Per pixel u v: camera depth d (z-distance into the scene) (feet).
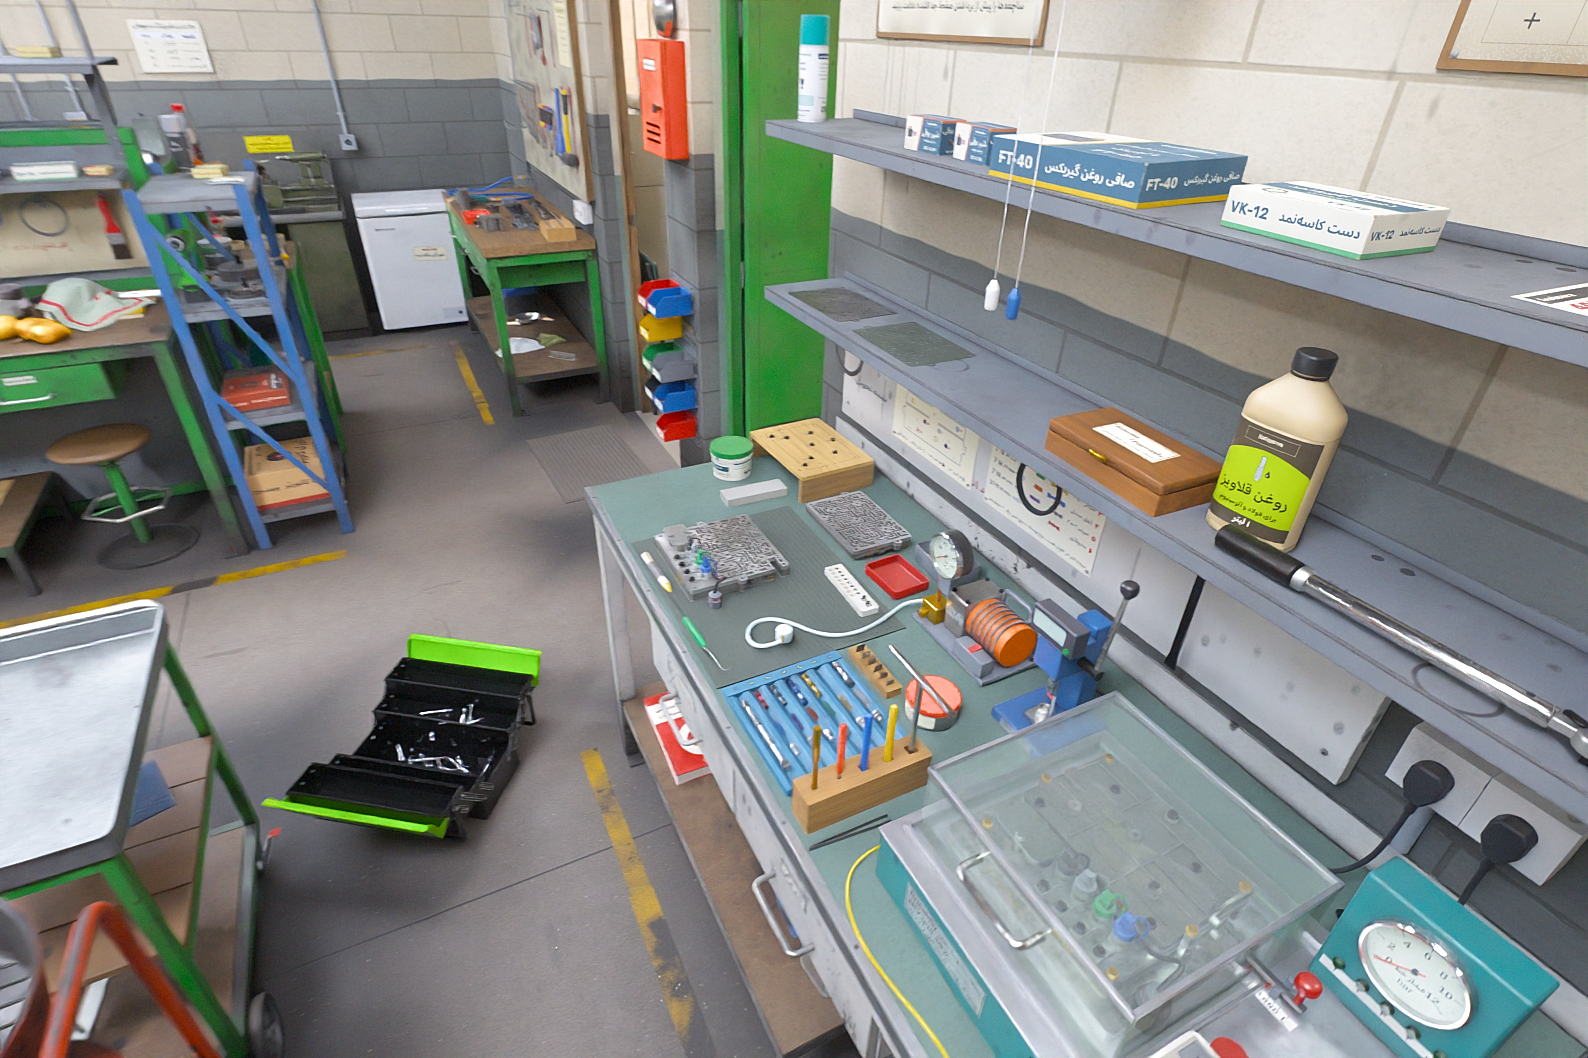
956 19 4.739
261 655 8.849
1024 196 3.510
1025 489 4.983
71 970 3.143
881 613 5.058
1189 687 4.283
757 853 4.358
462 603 9.705
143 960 3.691
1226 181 3.245
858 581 5.341
